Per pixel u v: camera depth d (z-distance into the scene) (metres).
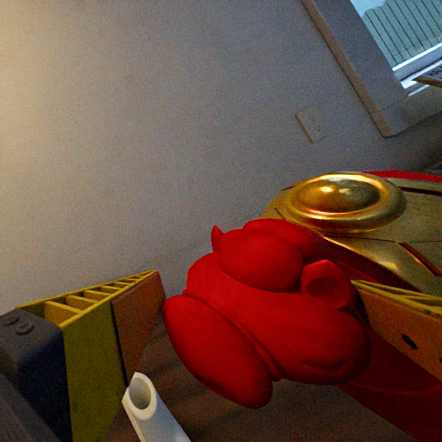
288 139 0.484
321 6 0.478
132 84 0.493
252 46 0.494
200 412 0.258
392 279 0.062
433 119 0.483
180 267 0.474
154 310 0.071
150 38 0.497
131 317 0.056
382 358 0.054
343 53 0.476
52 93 0.494
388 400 0.056
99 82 0.494
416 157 0.480
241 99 0.489
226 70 0.492
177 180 0.482
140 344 0.055
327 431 0.200
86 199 0.482
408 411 0.054
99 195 0.482
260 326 0.053
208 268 0.072
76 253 0.477
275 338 0.050
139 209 0.480
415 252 0.060
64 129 0.490
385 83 0.469
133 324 0.056
